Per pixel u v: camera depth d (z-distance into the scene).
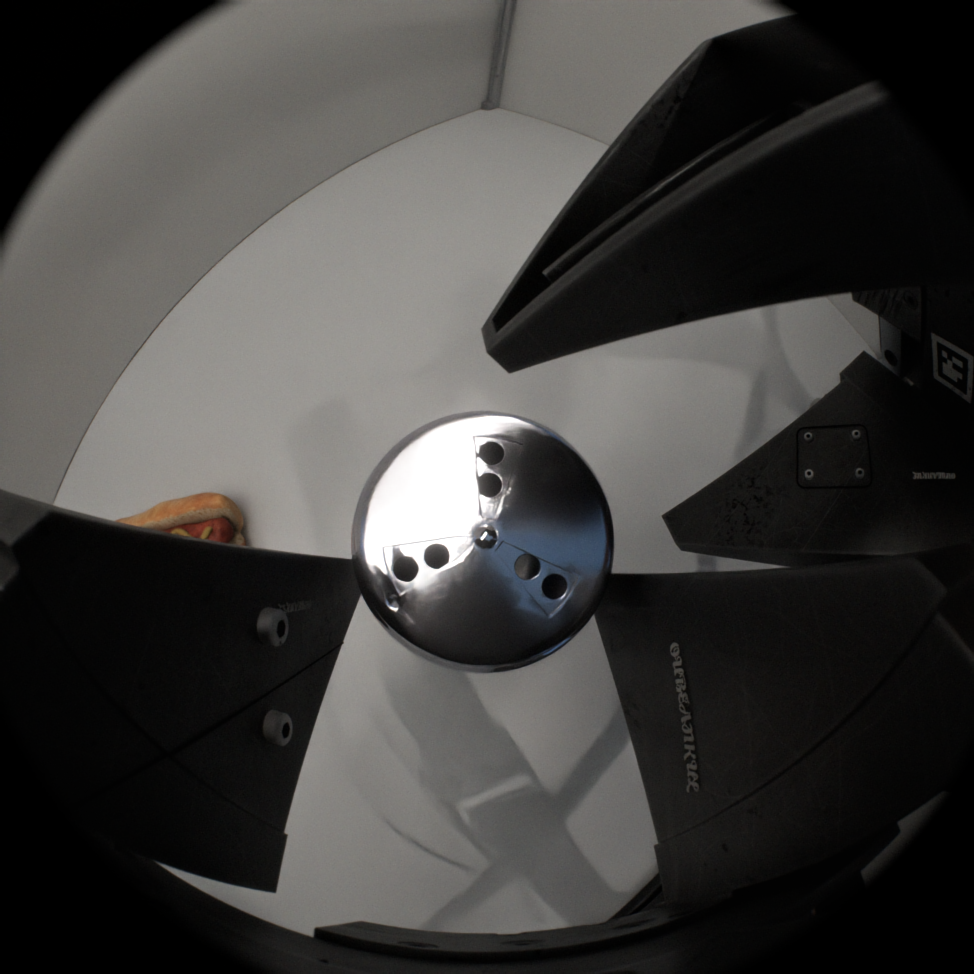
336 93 0.251
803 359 0.374
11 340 0.091
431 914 0.161
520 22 0.276
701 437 0.312
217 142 0.187
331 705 0.220
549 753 0.227
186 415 0.261
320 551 0.249
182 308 0.290
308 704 0.059
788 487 0.076
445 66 0.323
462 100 0.422
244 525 0.246
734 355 0.349
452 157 0.398
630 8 0.185
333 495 0.261
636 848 0.201
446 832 0.198
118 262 0.181
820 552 0.063
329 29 0.151
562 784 0.220
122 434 0.245
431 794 0.208
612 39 0.259
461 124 0.441
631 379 0.318
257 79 0.155
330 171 0.359
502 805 0.211
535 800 0.214
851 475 0.063
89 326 0.186
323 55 0.183
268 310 0.298
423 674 0.236
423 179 0.375
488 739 0.227
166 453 0.249
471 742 0.225
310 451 0.268
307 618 0.063
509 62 0.371
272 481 0.258
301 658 0.059
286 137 0.256
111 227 0.147
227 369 0.277
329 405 0.279
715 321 0.359
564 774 0.223
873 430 0.061
